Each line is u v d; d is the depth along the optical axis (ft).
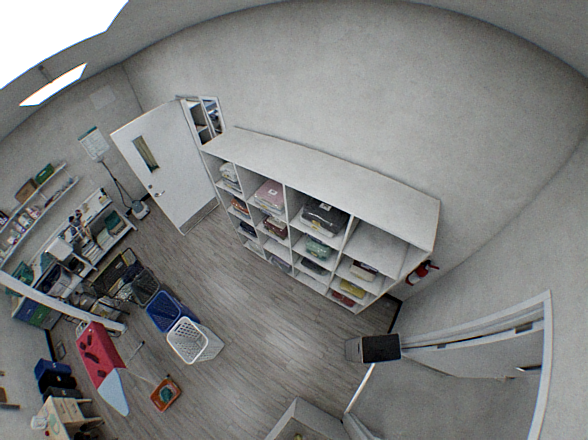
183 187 8.832
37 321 4.908
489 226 3.070
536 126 1.498
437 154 2.989
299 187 3.822
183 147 7.816
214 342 5.829
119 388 3.287
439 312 4.039
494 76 1.558
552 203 1.584
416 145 3.146
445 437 3.660
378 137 3.525
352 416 4.671
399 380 5.577
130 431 3.844
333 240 4.689
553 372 0.654
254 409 5.235
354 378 5.860
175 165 7.898
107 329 6.622
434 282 5.281
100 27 0.943
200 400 5.299
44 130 4.729
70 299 4.776
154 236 10.234
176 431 4.324
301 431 3.065
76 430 2.455
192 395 5.389
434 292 4.929
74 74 2.576
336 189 3.758
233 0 1.865
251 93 4.457
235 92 4.701
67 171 6.691
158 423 4.394
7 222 3.710
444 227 3.895
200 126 9.163
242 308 7.784
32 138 4.283
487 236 3.228
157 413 4.666
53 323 5.909
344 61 2.791
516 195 2.323
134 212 10.816
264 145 4.870
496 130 2.017
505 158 2.153
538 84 1.148
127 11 0.934
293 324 7.341
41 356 3.999
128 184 10.629
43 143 4.925
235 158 4.568
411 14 1.667
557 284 1.139
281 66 3.485
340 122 3.782
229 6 2.241
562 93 0.930
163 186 7.828
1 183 3.316
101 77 6.164
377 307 7.556
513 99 1.554
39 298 3.042
